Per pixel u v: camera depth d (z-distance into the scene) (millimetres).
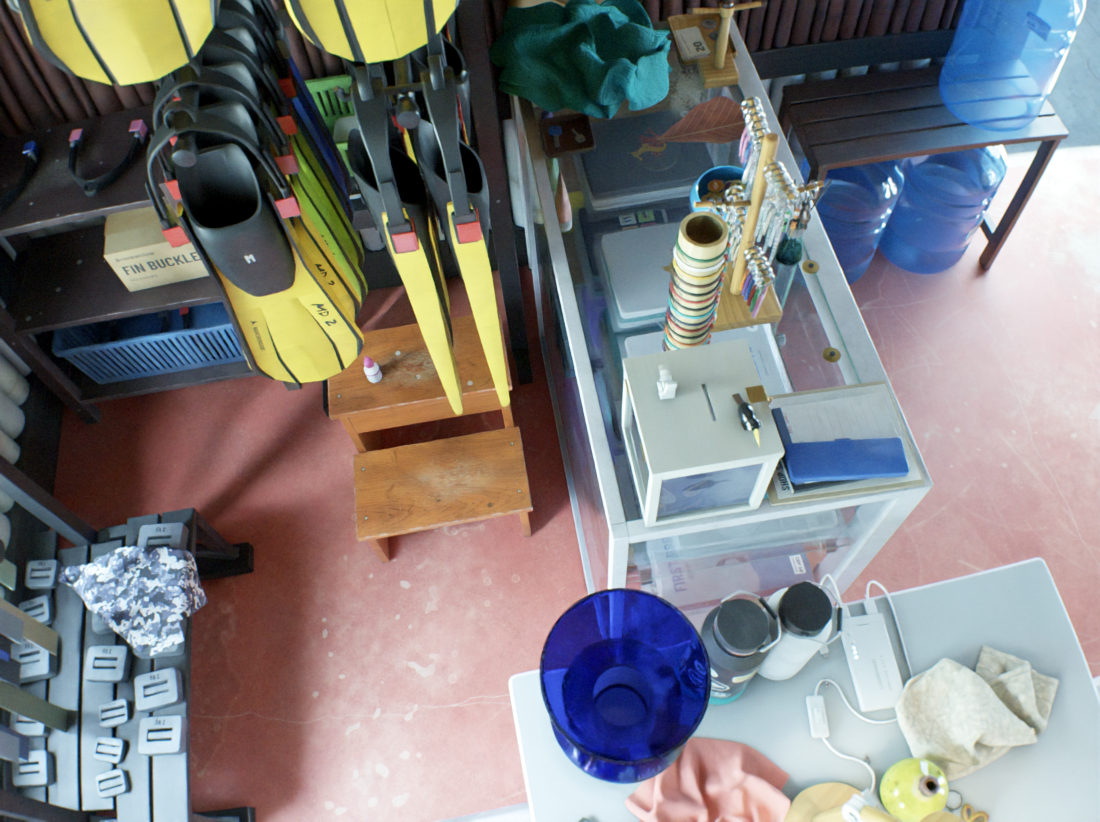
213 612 2150
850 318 1261
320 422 2408
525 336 2403
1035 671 1290
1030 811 1192
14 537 2091
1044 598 1353
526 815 1311
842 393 1193
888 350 2438
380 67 1169
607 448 1173
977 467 2246
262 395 2462
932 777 1129
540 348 2498
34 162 1842
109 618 1805
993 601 1356
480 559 2184
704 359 1036
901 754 1251
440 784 1928
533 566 2168
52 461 2355
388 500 2050
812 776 1244
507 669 2046
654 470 965
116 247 1976
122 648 1780
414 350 2010
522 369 2412
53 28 849
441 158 1206
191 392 2479
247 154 1234
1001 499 2199
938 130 2086
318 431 2394
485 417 2391
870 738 1265
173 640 1776
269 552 2223
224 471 2346
